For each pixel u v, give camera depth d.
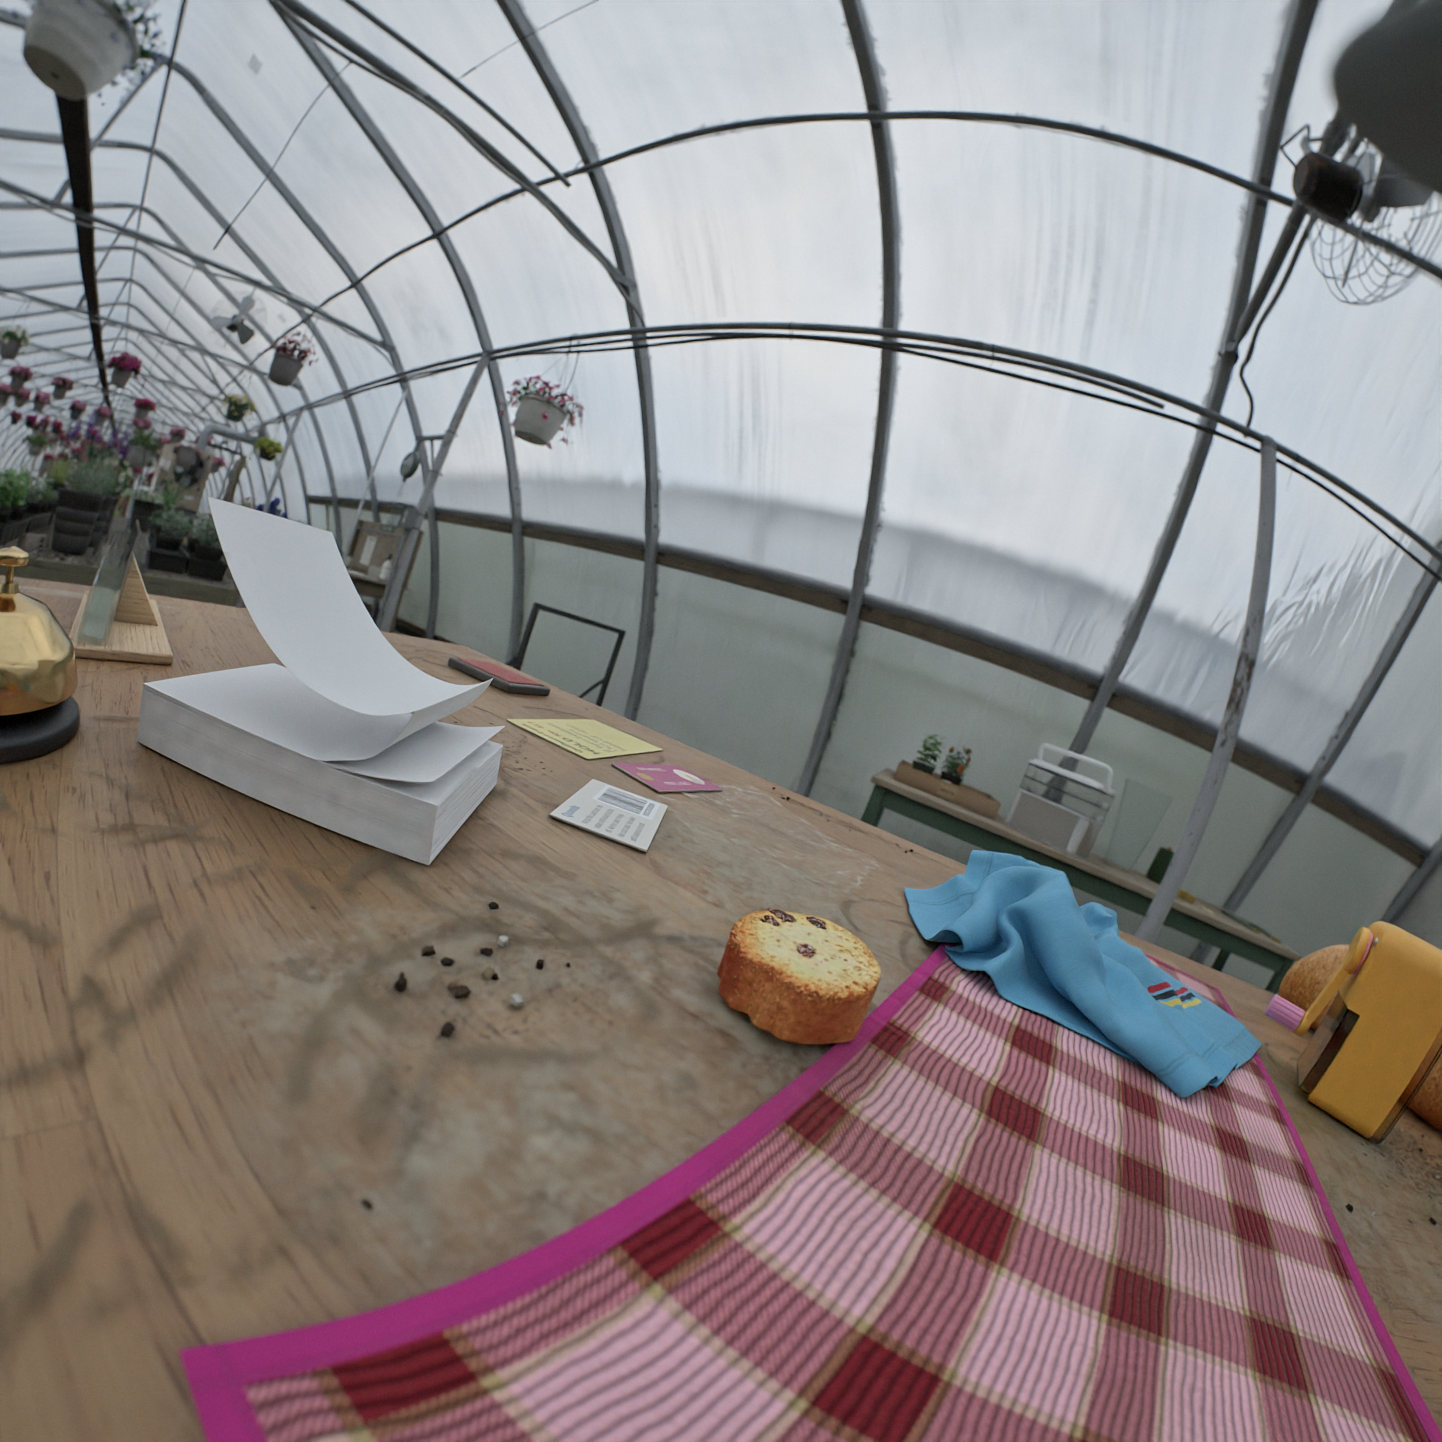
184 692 0.152
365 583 3.478
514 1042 0.111
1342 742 1.152
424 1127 0.077
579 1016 0.129
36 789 0.081
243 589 0.144
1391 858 1.055
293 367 2.259
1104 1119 0.118
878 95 0.733
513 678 0.566
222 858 0.119
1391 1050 0.076
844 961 0.161
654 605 3.021
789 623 2.606
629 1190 0.080
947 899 0.306
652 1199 0.076
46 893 0.060
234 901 0.107
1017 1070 0.145
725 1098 0.115
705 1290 0.057
